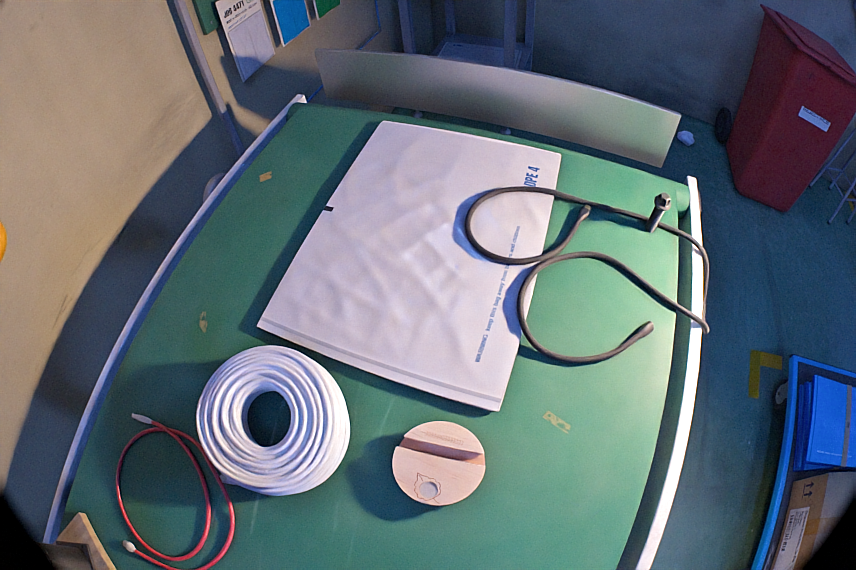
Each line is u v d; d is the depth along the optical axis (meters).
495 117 0.691
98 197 0.657
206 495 0.345
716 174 1.646
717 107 1.775
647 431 0.369
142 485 0.345
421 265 0.510
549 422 0.393
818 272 1.248
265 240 0.564
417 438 0.379
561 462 0.365
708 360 1.140
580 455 0.366
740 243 1.403
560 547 0.306
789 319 1.155
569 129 0.648
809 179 1.227
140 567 0.267
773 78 1.103
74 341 0.628
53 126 0.487
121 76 0.619
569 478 0.352
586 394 0.406
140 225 0.803
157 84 0.730
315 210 0.589
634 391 0.399
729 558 0.676
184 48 0.764
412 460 0.365
